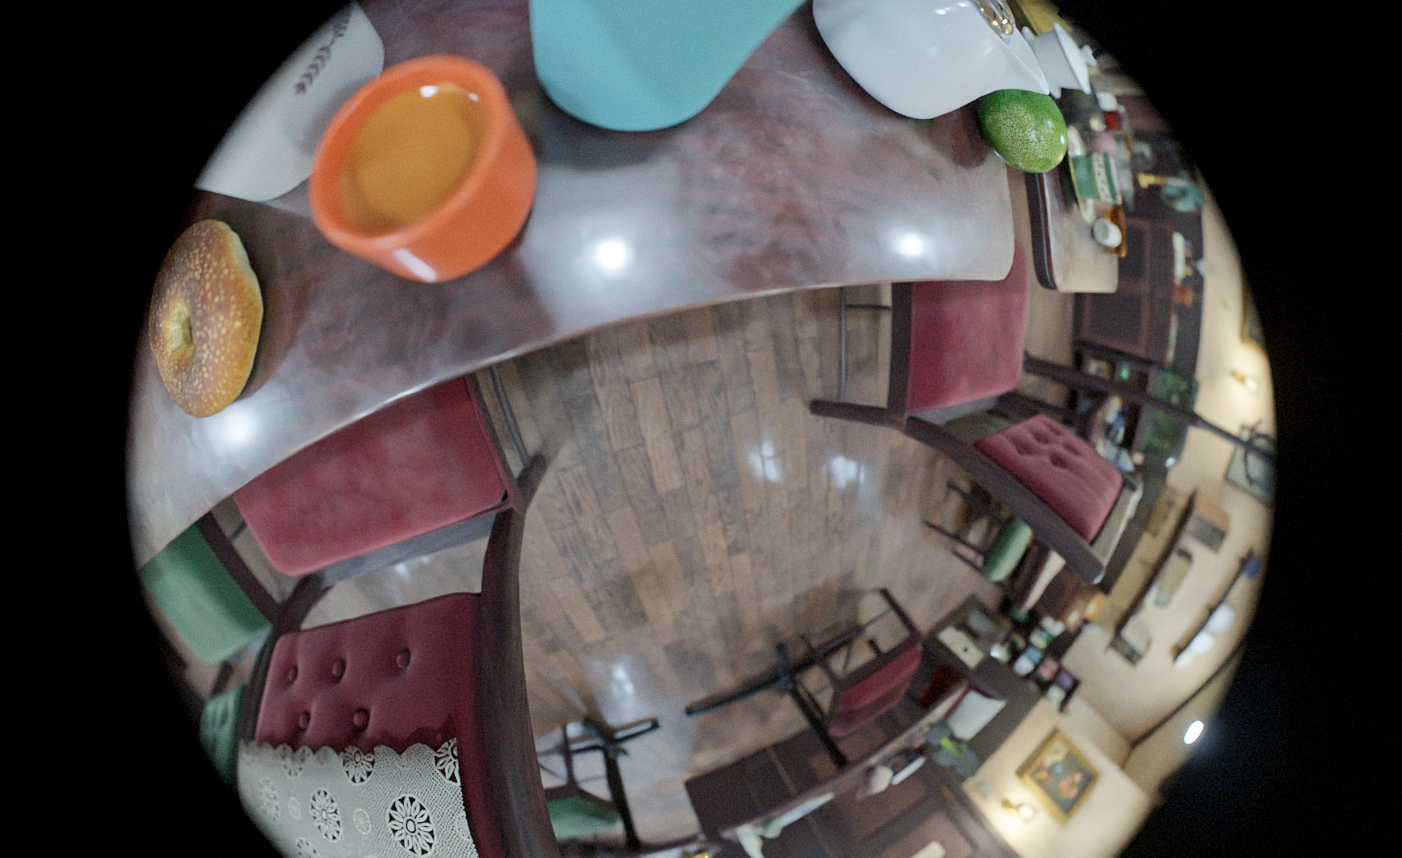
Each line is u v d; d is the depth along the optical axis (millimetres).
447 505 356
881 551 1391
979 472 498
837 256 159
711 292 147
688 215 130
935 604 1948
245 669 518
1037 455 482
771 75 108
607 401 778
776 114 119
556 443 772
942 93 94
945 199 165
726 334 812
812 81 114
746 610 1215
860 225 156
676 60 60
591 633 1018
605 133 104
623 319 140
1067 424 2014
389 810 114
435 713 199
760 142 124
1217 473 674
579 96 78
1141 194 494
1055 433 555
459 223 65
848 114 127
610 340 729
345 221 50
